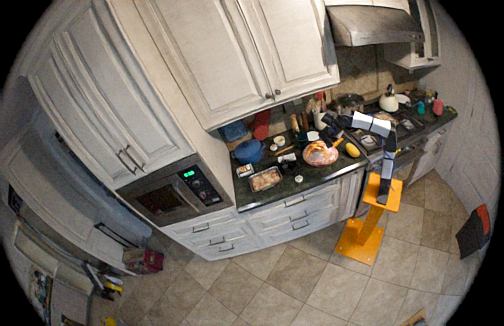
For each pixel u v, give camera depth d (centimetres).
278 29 71.4
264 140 154.2
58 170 125.8
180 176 89.9
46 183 104.7
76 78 45.5
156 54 66.7
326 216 143.6
